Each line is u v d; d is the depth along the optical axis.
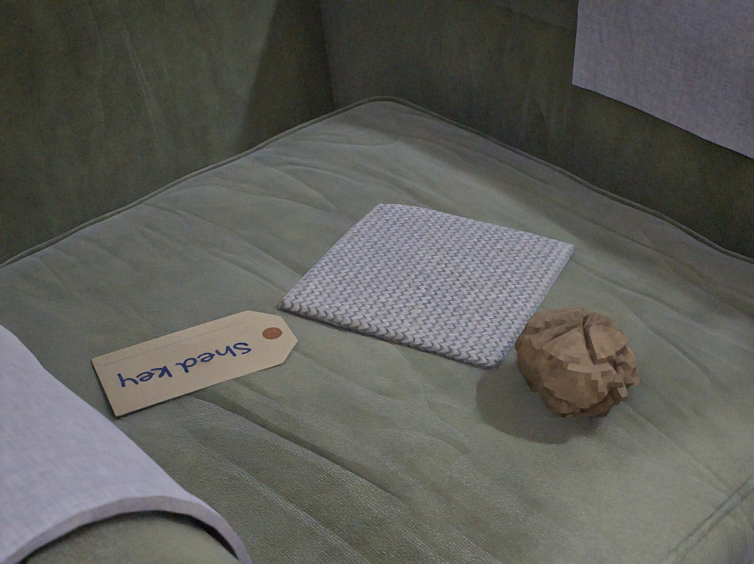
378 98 0.935
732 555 0.591
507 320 0.678
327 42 0.990
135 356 0.665
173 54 0.881
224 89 0.931
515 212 0.771
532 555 0.551
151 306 0.708
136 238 0.768
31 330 0.693
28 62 0.792
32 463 0.326
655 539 0.569
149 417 0.629
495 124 0.892
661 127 0.767
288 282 0.719
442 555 0.550
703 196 0.773
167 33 0.869
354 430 0.616
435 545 0.554
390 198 0.781
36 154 0.833
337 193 0.790
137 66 0.861
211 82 0.918
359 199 0.782
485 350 0.658
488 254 0.727
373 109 0.915
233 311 0.700
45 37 0.791
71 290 0.724
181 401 0.637
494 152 0.844
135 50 0.853
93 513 0.313
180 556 0.321
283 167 0.832
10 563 0.299
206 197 0.804
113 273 0.736
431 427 0.615
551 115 0.842
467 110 0.907
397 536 0.559
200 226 0.775
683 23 0.698
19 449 0.331
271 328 0.680
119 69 0.849
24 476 0.320
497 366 0.654
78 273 0.739
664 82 0.737
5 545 0.300
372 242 0.738
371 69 0.966
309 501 0.577
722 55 0.686
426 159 0.824
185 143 0.927
